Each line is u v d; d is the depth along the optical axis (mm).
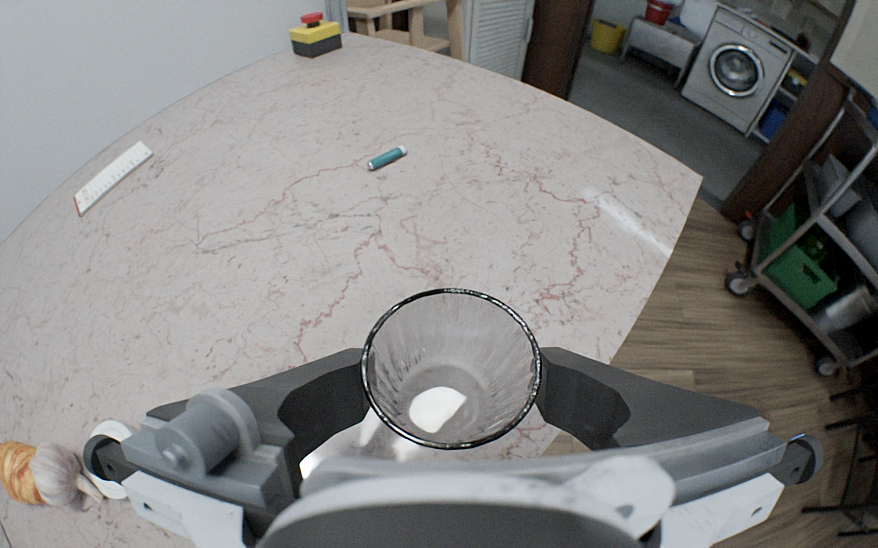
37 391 178
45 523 107
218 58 459
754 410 54
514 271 259
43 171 312
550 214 293
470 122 373
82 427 171
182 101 454
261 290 249
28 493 103
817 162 750
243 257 266
